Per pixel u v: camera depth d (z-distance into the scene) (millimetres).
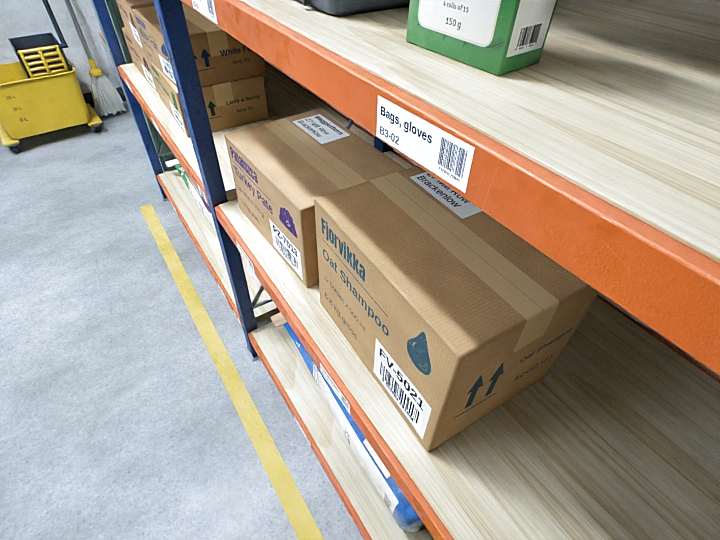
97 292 1502
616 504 496
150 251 1664
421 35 308
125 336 1367
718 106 244
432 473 517
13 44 2114
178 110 1104
